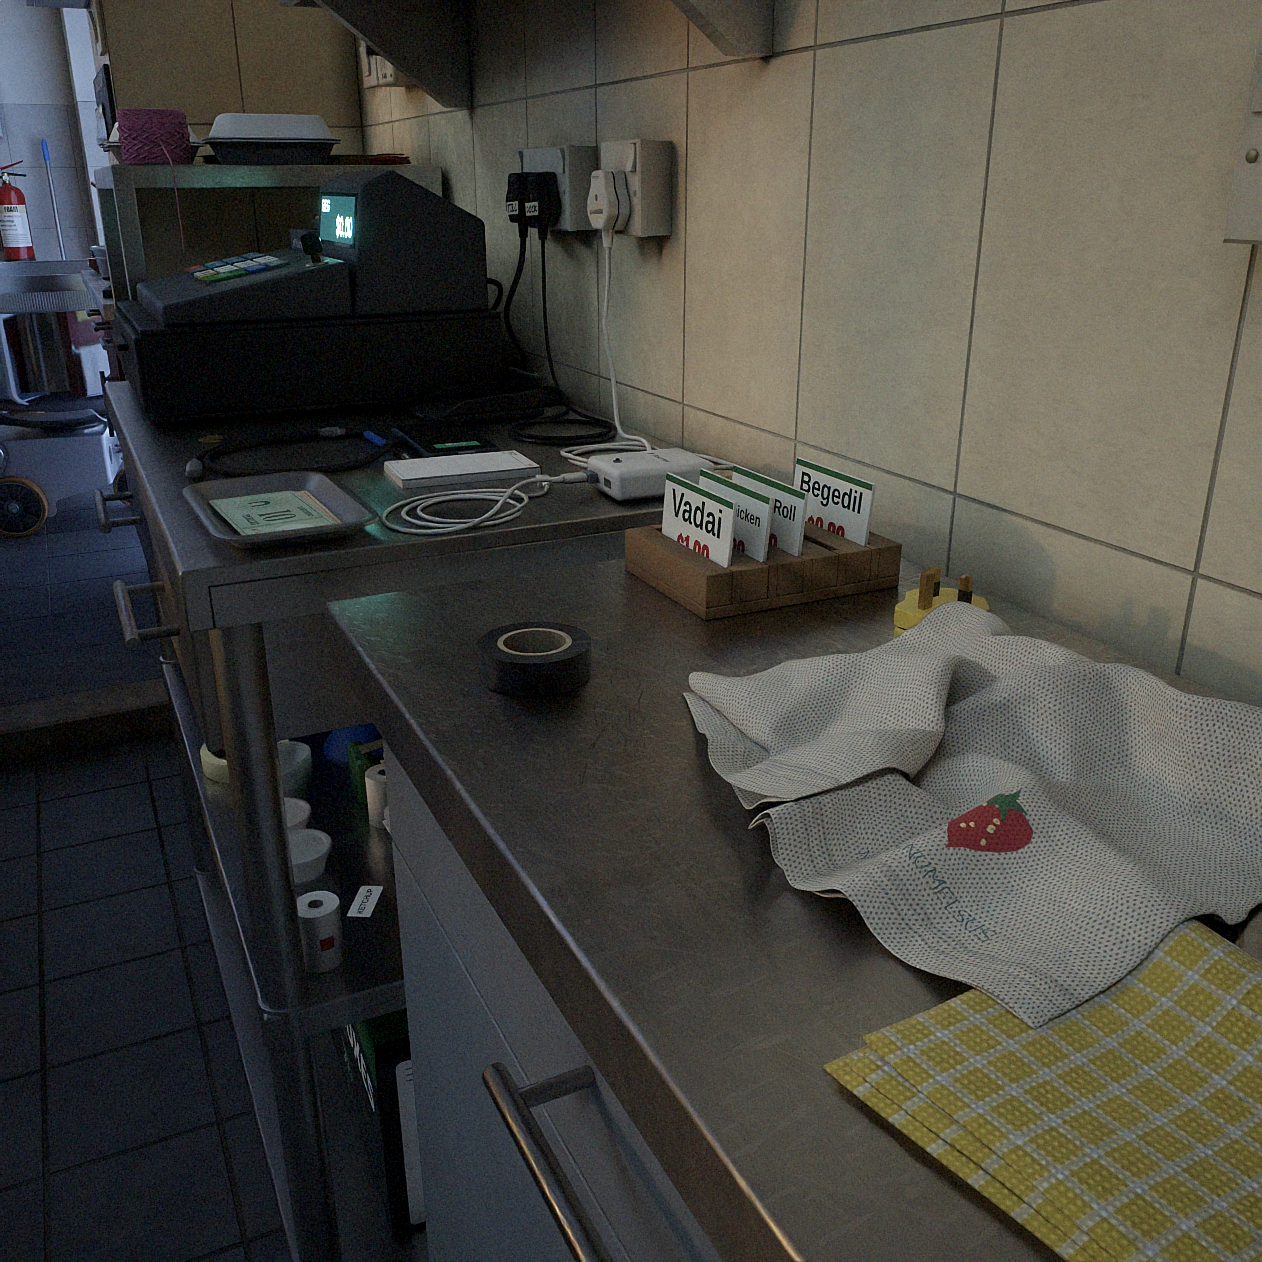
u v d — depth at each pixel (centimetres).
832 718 55.6
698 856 46.7
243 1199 134.8
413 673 64.3
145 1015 164.7
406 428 119.2
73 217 612.7
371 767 122.7
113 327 279.9
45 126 594.1
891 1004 38.3
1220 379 61.1
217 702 89.5
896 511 87.3
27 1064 155.5
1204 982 36.9
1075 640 68.8
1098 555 70.5
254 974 99.5
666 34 106.2
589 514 91.5
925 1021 36.4
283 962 93.2
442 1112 82.4
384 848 118.4
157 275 197.7
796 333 95.3
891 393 85.6
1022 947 39.9
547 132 133.4
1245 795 47.1
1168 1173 30.8
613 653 67.0
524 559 89.2
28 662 287.0
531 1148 46.5
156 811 218.8
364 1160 124.9
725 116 99.6
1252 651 62.0
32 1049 158.2
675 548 76.1
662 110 109.1
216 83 192.3
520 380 132.0
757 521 74.1
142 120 151.2
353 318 128.7
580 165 122.4
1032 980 37.5
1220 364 61.0
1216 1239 28.7
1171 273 62.7
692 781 52.6
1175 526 65.1
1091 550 70.9
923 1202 30.8
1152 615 67.6
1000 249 73.6
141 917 186.9
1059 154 68.2
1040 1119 32.5
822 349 92.4
